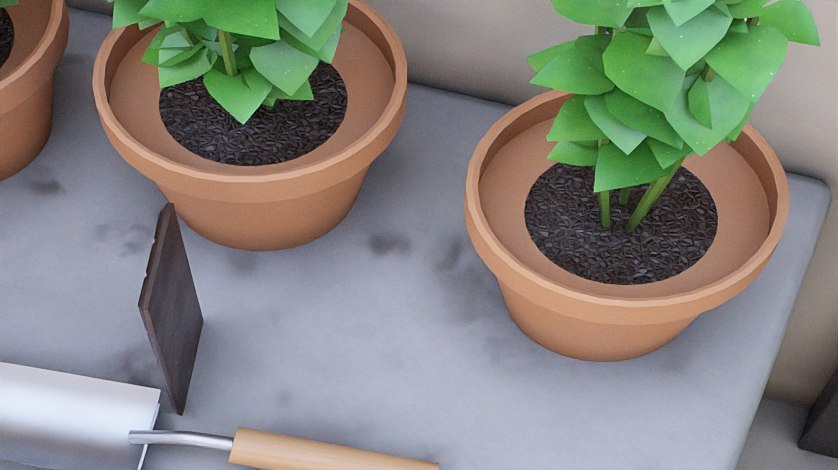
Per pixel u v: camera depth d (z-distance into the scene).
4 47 1.108
